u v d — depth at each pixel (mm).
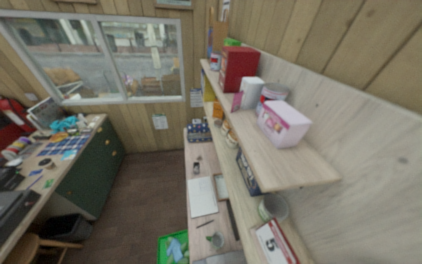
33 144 1341
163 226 1659
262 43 661
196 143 1537
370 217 288
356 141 303
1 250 777
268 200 497
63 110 1732
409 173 233
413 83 235
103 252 1455
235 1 938
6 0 1113
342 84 331
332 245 371
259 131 459
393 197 253
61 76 3826
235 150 787
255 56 582
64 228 1504
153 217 1728
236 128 466
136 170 2239
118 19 1297
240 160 699
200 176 1218
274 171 338
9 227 823
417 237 229
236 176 656
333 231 366
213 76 880
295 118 362
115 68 1581
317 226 412
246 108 568
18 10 1161
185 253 1434
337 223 354
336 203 353
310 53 419
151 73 6038
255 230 485
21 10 1164
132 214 1744
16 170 1144
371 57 285
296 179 324
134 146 2408
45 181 1100
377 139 269
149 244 1525
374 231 283
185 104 2014
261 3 648
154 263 1407
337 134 340
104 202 1737
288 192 525
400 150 241
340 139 334
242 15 851
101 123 1750
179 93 2221
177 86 2138
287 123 349
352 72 319
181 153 2561
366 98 281
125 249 1481
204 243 856
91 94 2010
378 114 265
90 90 2046
